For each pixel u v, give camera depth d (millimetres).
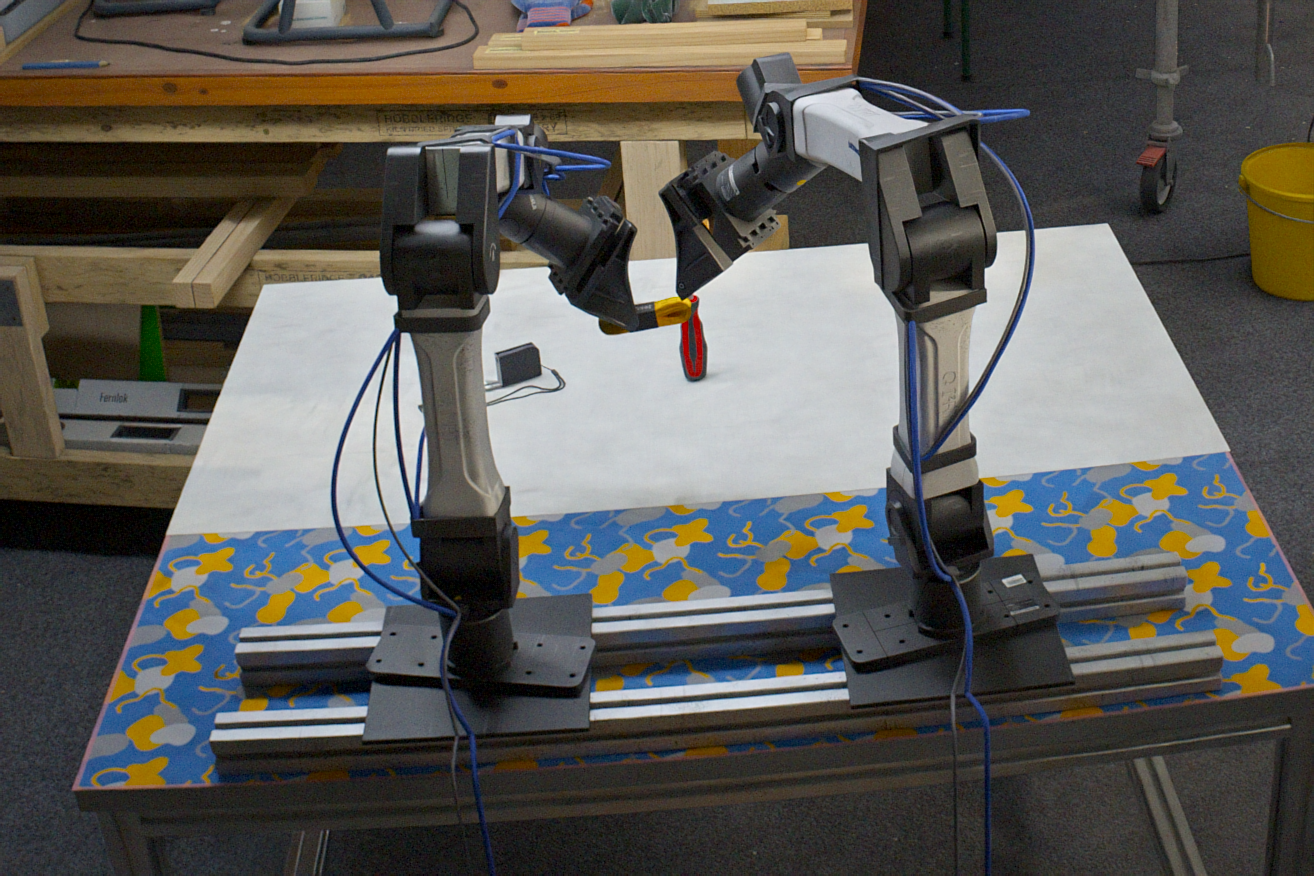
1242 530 1848
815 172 1790
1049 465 1978
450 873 2418
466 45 2821
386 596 1769
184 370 3357
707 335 2277
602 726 1538
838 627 1632
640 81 2708
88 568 3093
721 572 1809
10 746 2633
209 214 3824
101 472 3003
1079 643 1686
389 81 2721
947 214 1524
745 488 1952
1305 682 1614
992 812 2530
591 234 1847
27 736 2658
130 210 3831
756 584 1789
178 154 3155
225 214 3824
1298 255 3924
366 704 1611
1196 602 1737
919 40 5628
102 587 3041
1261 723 1637
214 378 3329
